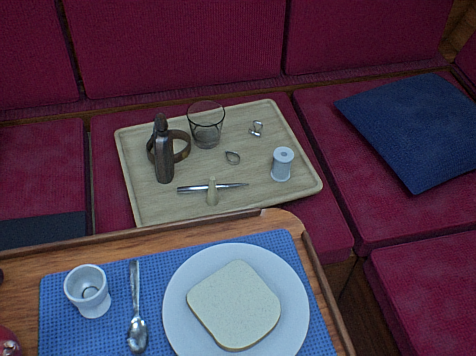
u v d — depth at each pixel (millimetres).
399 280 980
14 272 636
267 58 1330
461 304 938
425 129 1111
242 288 607
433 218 1089
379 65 1455
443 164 1079
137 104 1303
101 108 1281
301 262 660
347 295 1230
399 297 957
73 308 602
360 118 1191
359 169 1172
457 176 1162
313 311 611
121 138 1112
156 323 593
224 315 582
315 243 1034
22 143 1185
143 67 1250
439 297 949
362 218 1083
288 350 562
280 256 664
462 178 1159
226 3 1177
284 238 684
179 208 989
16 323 590
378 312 1057
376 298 1019
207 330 574
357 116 1198
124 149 1090
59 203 1073
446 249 1033
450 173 1091
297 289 615
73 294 578
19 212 1043
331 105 1323
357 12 1282
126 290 621
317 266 642
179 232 688
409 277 982
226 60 1296
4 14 1073
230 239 679
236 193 1021
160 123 902
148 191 1015
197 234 686
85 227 1004
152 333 585
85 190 1117
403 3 1297
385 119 1148
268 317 582
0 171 1114
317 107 1323
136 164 1063
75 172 1141
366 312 1124
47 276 631
